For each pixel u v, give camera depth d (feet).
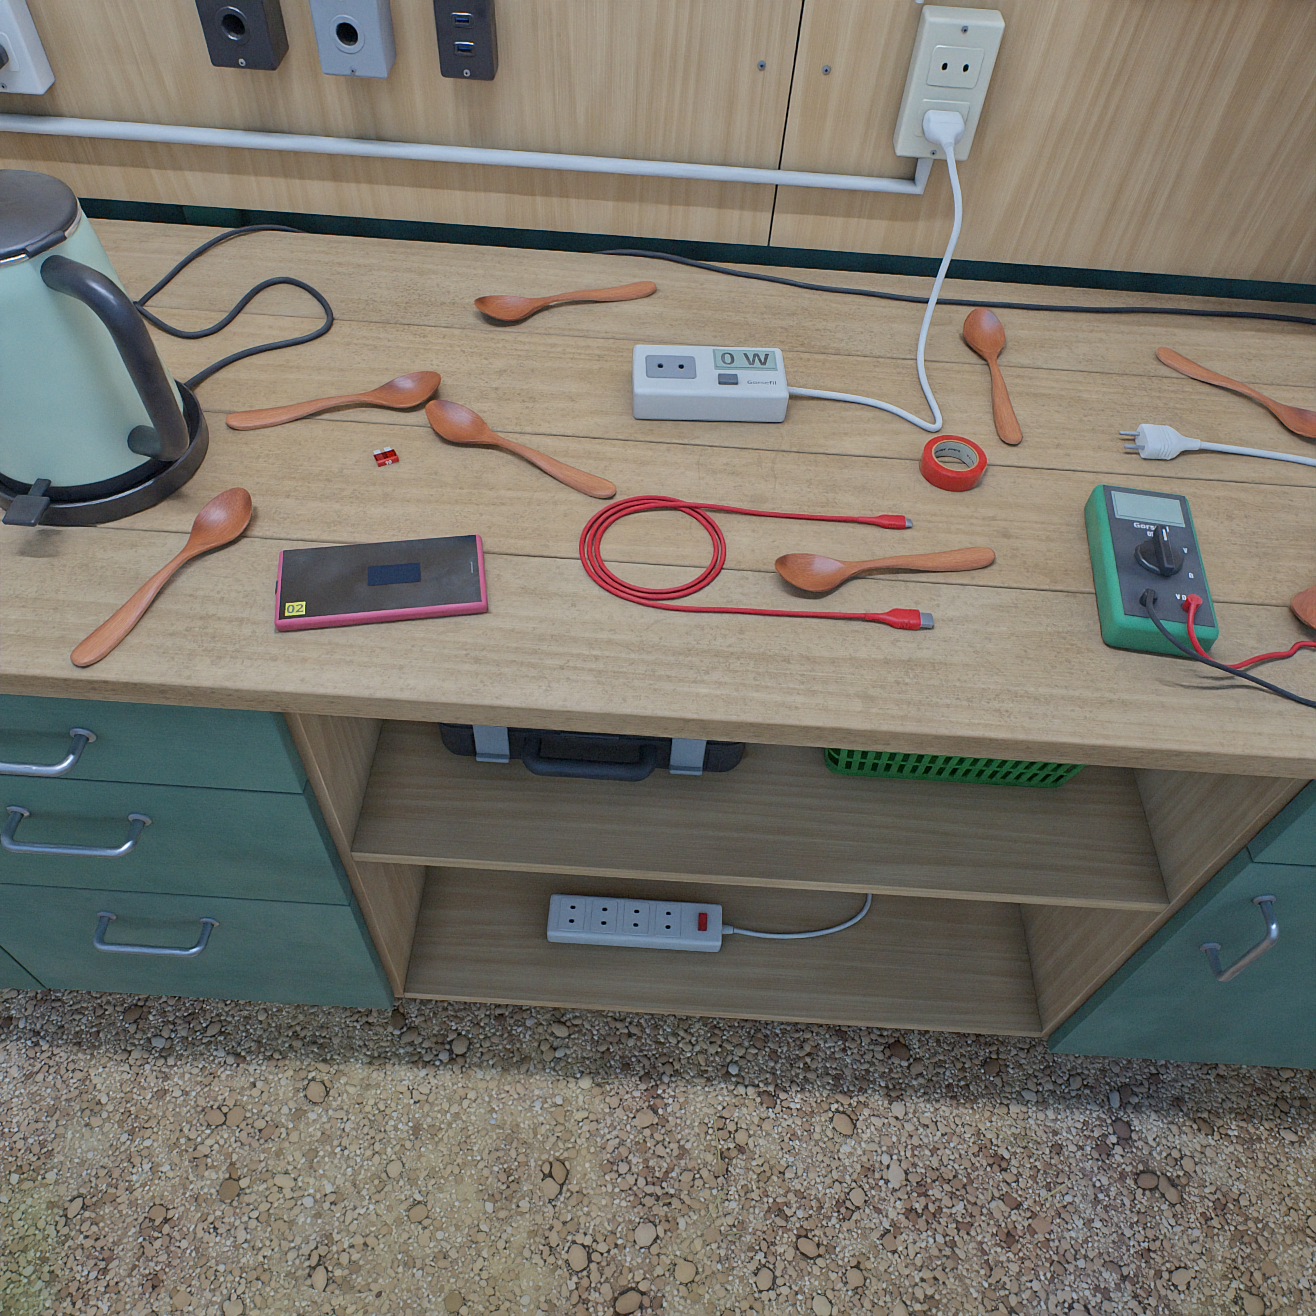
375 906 3.983
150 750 2.988
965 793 3.840
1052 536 3.085
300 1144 4.503
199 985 4.437
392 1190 4.412
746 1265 4.306
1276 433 3.434
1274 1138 4.718
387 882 4.154
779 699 2.669
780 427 3.328
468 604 2.761
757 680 2.703
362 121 3.560
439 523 2.993
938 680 2.732
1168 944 3.695
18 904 3.866
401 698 2.618
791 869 3.616
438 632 2.748
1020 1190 4.533
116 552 2.864
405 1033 4.813
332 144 3.573
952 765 3.744
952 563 2.966
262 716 2.828
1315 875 3.257
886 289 3.839
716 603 2.858
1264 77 3.326
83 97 3.539
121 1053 4.697
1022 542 3.063
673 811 3.733
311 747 3.075
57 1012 4.793
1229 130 3.457
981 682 2.735
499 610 2.805
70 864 3.586
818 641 2.793
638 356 3.327
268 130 3.598
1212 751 2.641
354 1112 4.593
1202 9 3.184
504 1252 4.292
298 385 3.337
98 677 2.609
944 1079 4.806
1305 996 4.002
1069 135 3.492
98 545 2.876
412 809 3.686
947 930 4.895
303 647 2.696
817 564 2.942
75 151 3.687
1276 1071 4.904
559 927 4.701
